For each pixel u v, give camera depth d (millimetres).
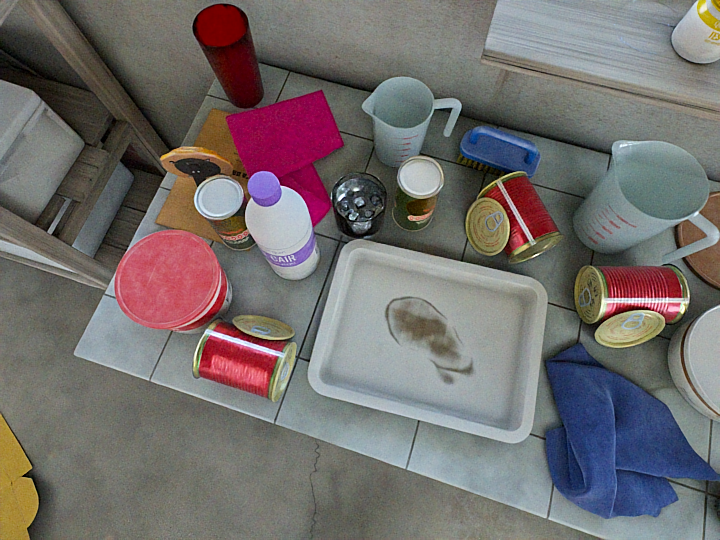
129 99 1114
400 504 1356
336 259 730
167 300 603
